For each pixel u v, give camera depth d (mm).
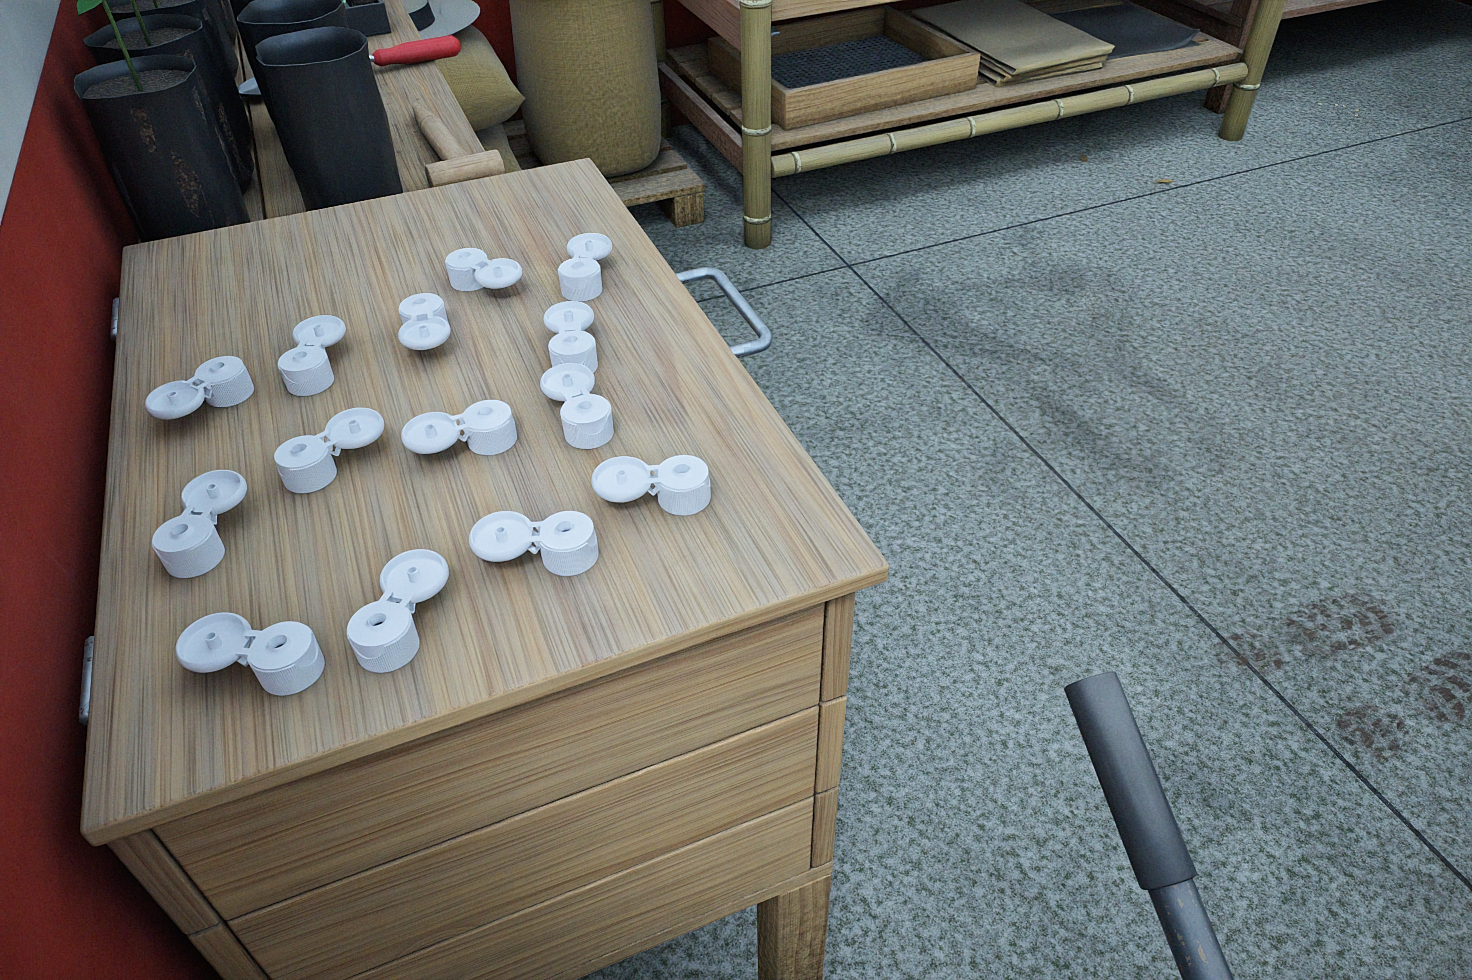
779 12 1974
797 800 750
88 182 934
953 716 1322
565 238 898
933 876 1161
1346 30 3196
